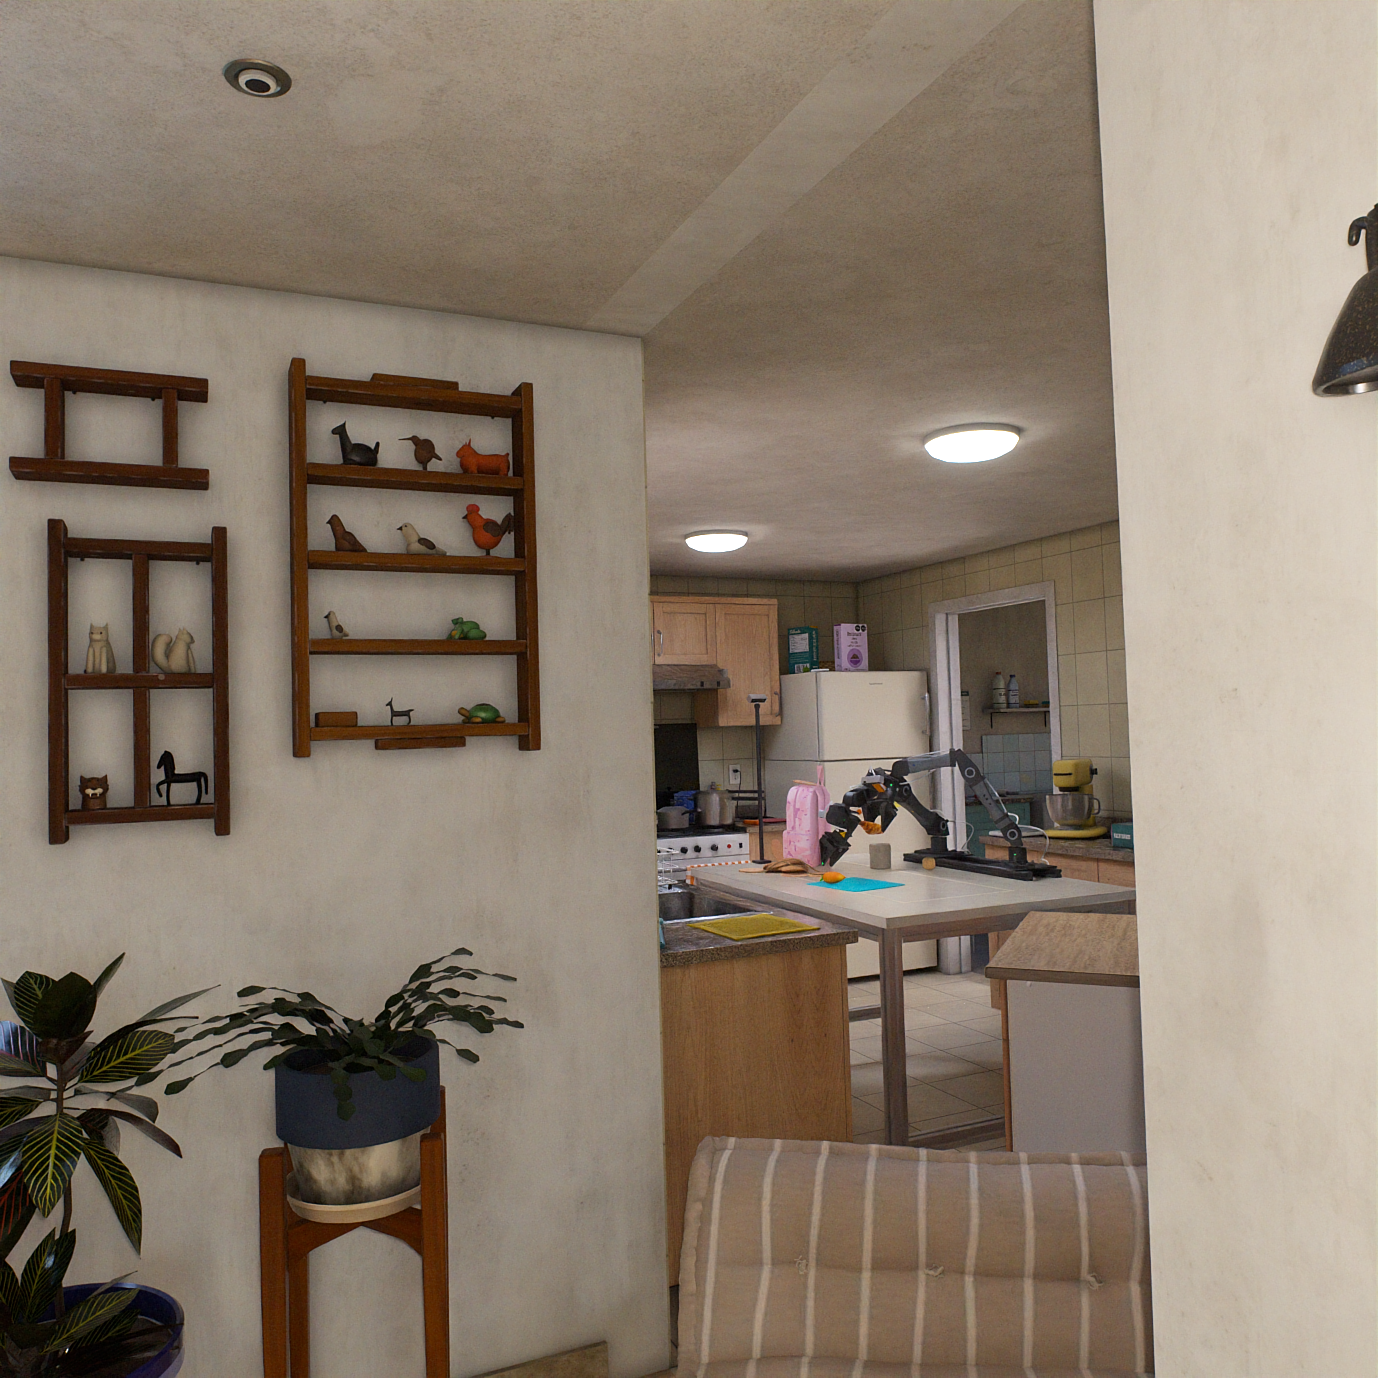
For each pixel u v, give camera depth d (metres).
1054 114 1.653
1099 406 3.219
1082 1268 2.043
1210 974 0.974
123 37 1.406
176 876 2.094
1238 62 0.938
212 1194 2.091
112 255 2.036
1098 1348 1.991
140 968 2.060
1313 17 0.874
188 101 1.553
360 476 2.188
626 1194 2.437
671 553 5.693
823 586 6.953
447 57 1.472
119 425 2.091
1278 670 0.911
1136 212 1.041
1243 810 0.942
